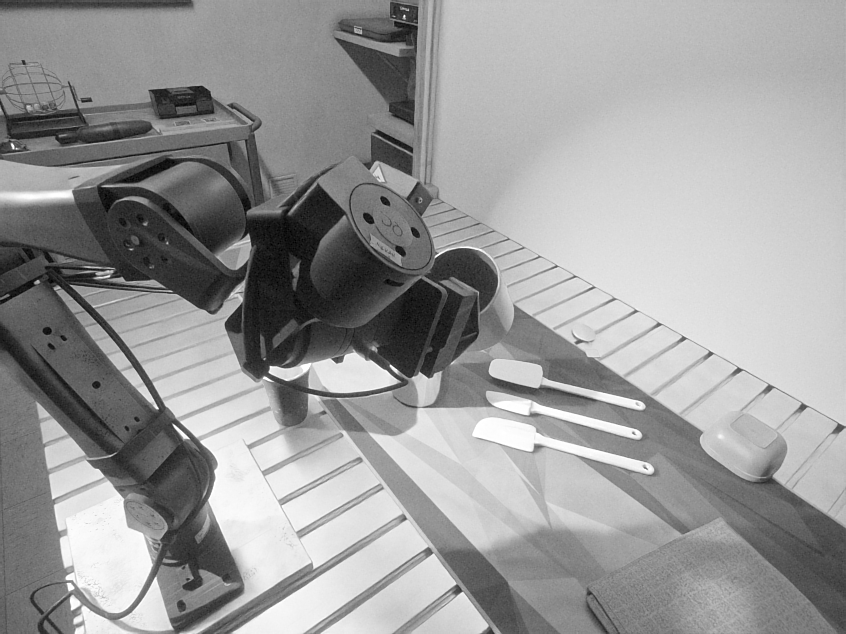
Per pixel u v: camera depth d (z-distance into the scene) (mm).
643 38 853
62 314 428
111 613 493
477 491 667
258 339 292
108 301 978
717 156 819
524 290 1080
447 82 1277
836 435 796
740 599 555
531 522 634
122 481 465
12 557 1421
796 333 809
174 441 488
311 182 263
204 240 274
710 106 803
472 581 571
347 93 2571
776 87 725
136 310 960
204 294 279
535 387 808
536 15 1006
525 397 815
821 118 695
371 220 248
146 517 481
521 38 1053
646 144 909
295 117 2479
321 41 2366
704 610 544
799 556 613
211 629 511
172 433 488
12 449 1717
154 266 280
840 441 770
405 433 742
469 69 1201
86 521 593
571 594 564
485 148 1243
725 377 881
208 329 921
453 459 708
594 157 1004
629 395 830
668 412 802
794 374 831
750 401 836
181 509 480
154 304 977
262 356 299
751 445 696
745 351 885
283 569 558
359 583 564
